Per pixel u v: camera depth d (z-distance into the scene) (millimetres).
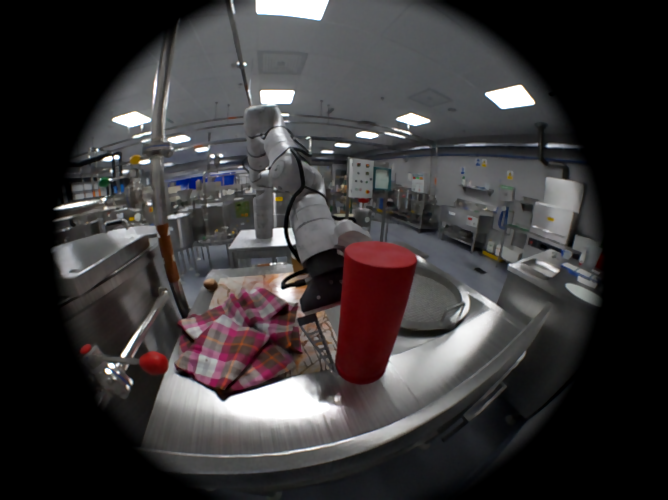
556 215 1625
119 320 227
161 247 381
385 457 498
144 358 133
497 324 386
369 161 2420
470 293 550
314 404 248
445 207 4270
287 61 1619
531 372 557
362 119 4100
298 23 959
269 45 1249
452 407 150
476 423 672
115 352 201
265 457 104
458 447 572
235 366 275
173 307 464
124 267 258
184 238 2042
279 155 340
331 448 119
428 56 1256
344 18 900
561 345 436
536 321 241
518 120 1846
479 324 401
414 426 134
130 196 297
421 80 1818
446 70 1411
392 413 226
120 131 2108
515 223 2830
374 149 8355
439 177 5037
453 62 1218
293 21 926
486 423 647
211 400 222
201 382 244
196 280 2307
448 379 270
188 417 179
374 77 1994
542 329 552
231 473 83
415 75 1728
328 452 115
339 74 1994
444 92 1967
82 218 1329
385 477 508
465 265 3026
